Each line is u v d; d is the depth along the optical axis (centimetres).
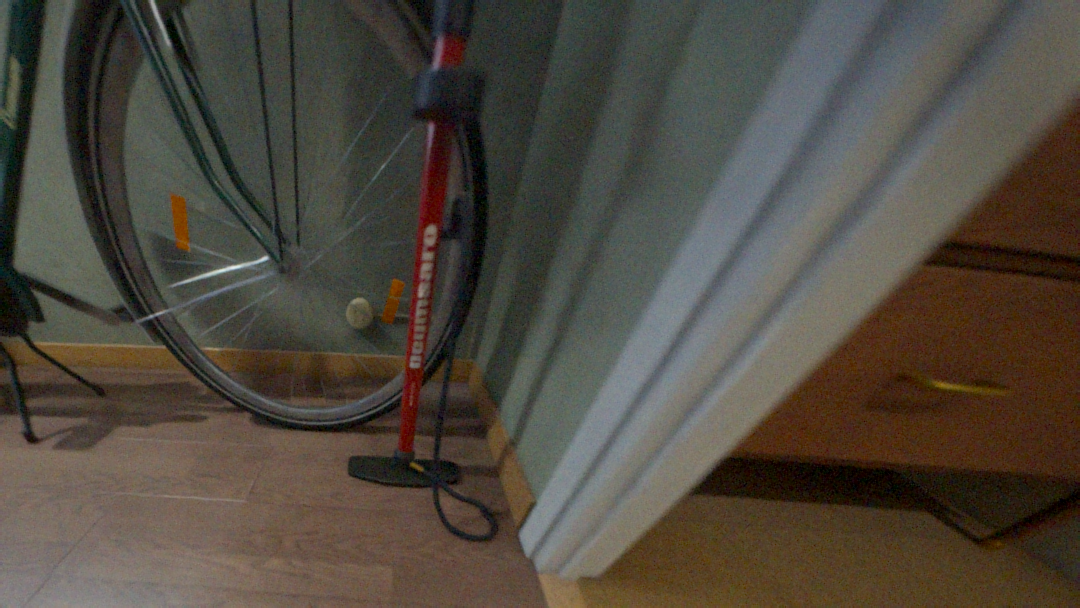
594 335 39.6
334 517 58.4
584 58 44.5
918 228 18.6
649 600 47.5
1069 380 30.1
